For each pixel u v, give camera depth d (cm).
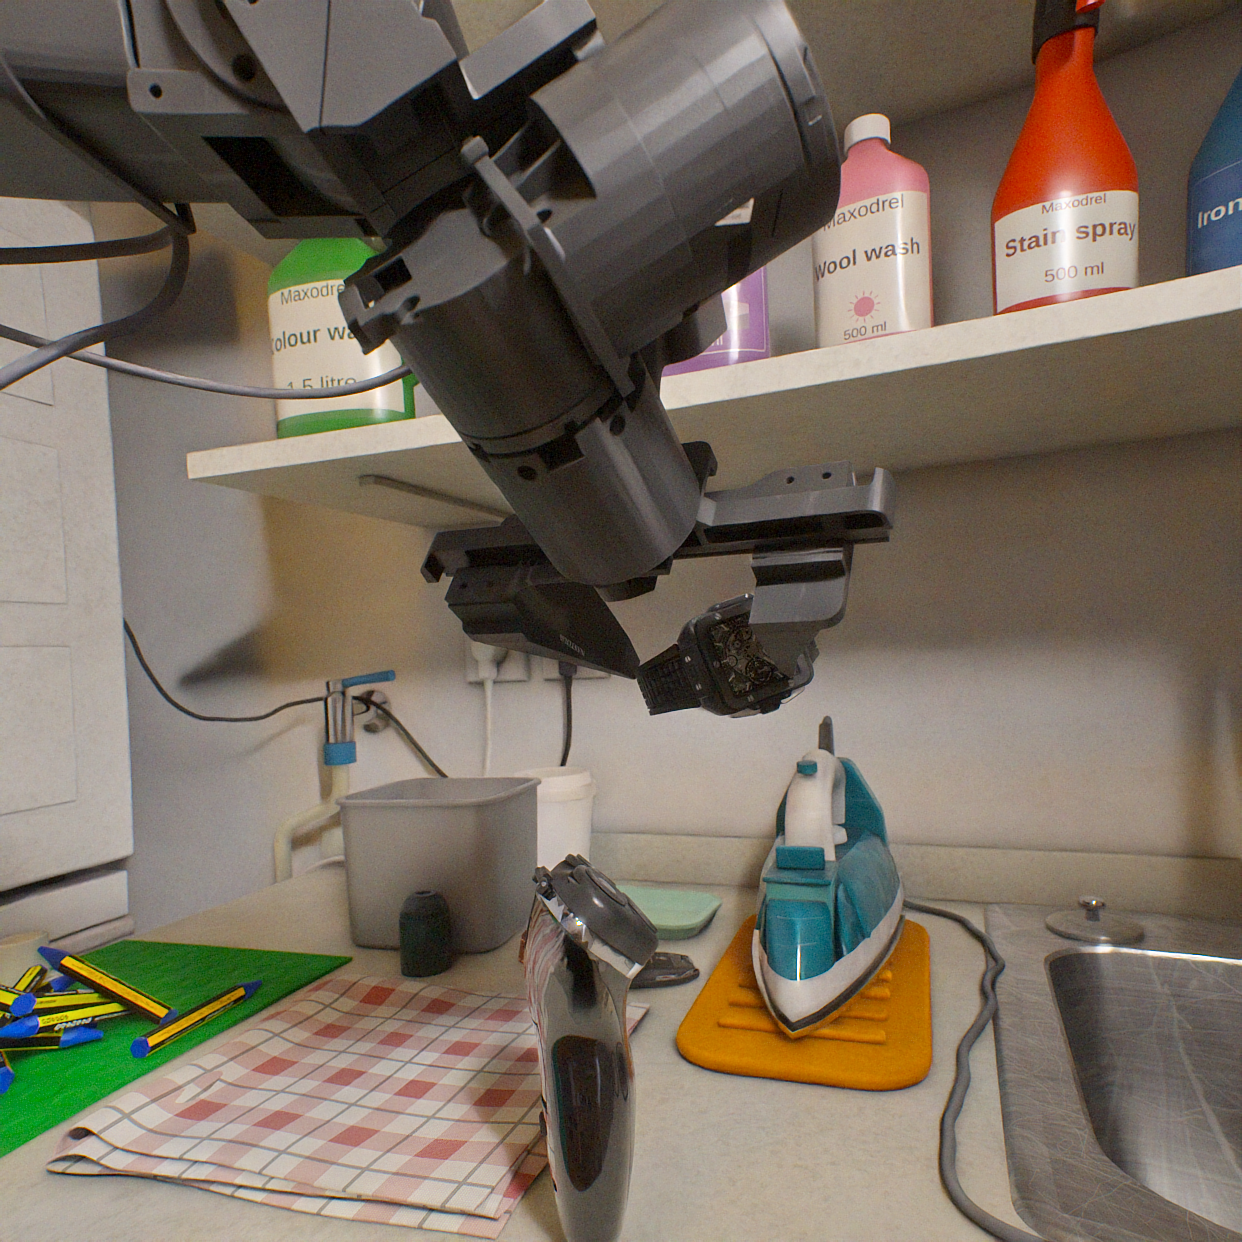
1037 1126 43.9
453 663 102.1
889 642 84.2
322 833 107.3
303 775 110.1
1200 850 75.6
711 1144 43.7
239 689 113.6
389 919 74.7
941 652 82.6
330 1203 40.7
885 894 65.2
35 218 85.7
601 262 20.2
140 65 21.4
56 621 84.2
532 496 24.9
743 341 64.0
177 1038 59.4
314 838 109.6
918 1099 47.1
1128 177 56.1
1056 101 57.2
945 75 76.9
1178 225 75.8
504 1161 41.9
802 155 20.4
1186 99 75.8
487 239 20.7
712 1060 50.8
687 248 20.6
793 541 27.7
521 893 77.7
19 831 80.4
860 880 62.2
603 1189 34.5
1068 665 78.8
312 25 19.6
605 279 20.4
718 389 56.2
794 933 53.7
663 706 35.7
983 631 81.3
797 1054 50.5
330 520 108.0
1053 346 49.8
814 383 54.0
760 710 35.0
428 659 103.3
